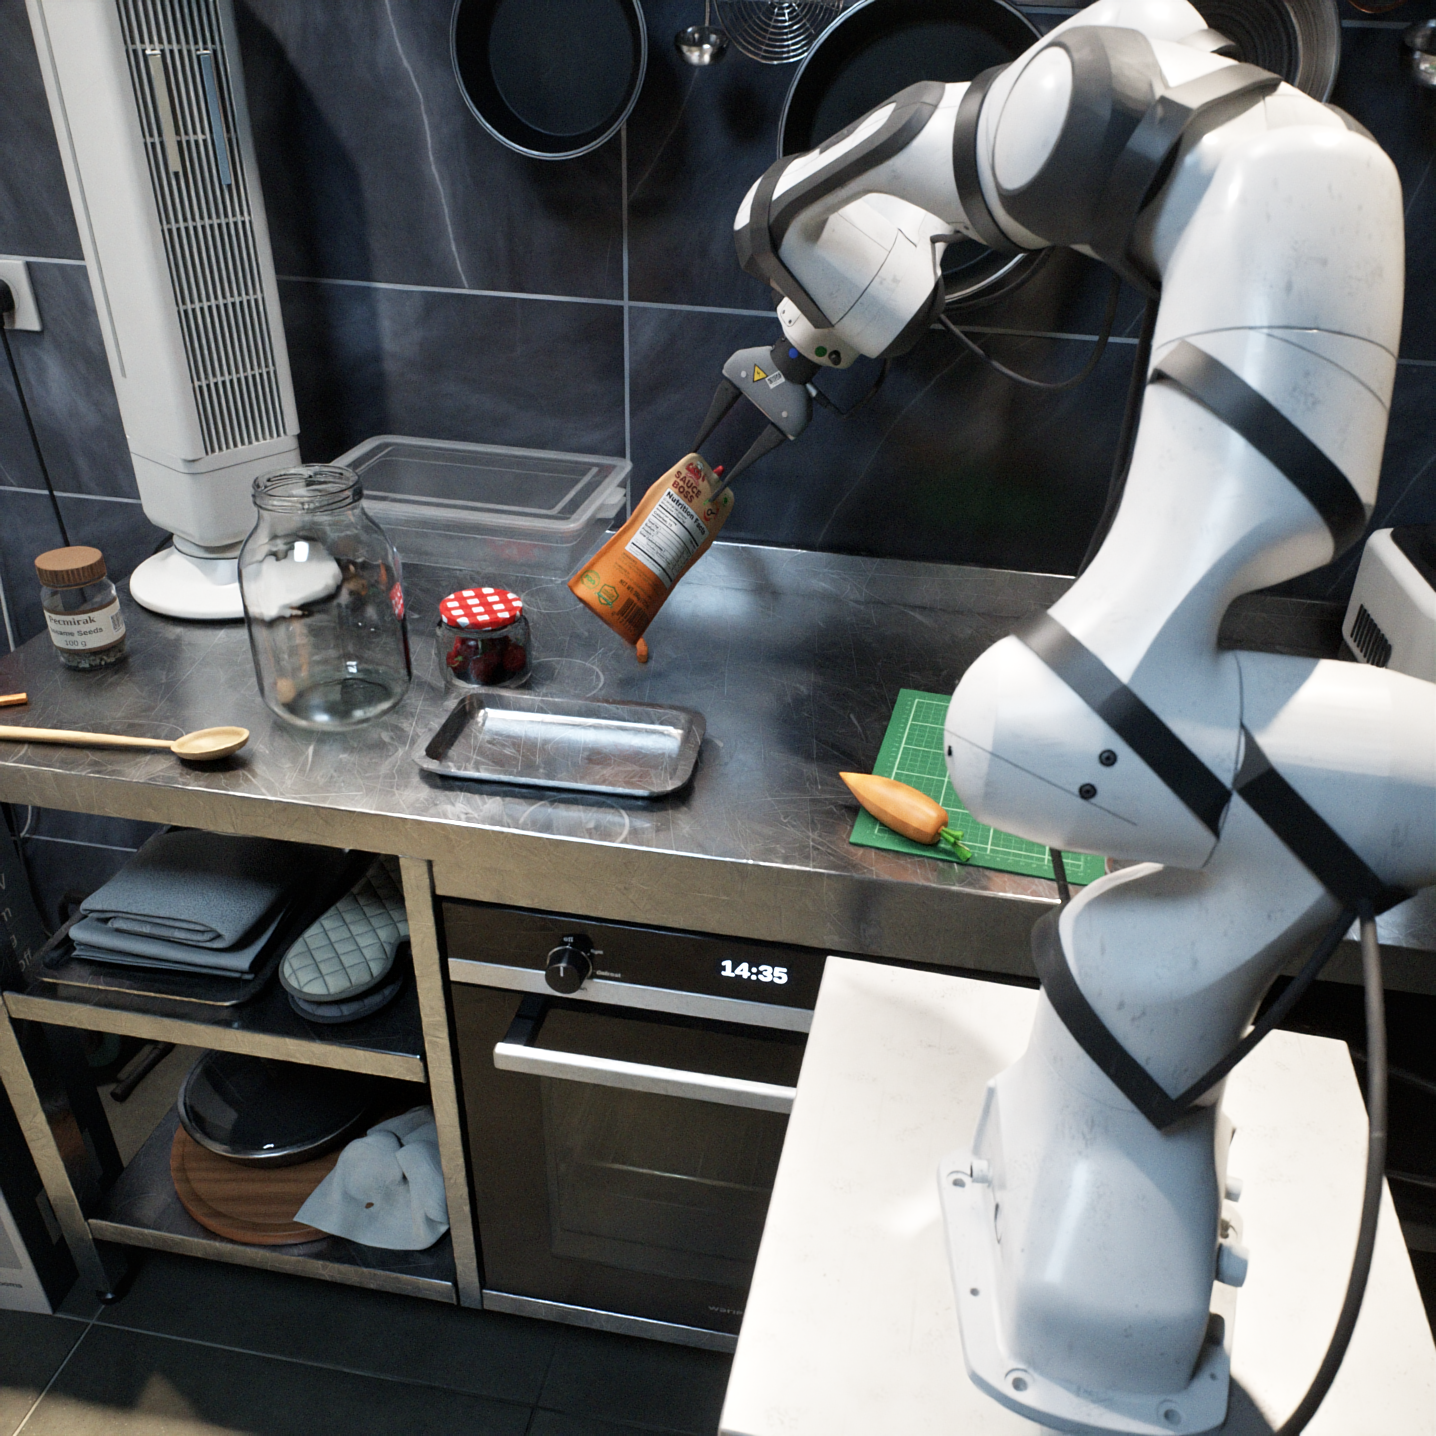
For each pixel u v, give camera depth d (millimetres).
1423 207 1230
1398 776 539
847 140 875
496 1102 1278
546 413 1496
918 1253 740
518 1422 1507
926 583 1505
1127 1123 662
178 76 1189
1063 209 619
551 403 1488
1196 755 550
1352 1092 865
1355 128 646
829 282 982
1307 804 542
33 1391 1517
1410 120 1195
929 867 1061
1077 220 621
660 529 1249
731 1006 1150
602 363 1452
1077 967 646
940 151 803
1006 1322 679
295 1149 1532
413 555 1603
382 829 1108
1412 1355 695
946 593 1507
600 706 1241
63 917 1932
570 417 1493
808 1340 689
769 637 1434
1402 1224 1166
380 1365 1562
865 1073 864
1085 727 560
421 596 1496
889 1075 863
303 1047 1286
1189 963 609
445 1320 1619
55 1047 1559
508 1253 1410
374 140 1366
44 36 1173
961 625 1482
